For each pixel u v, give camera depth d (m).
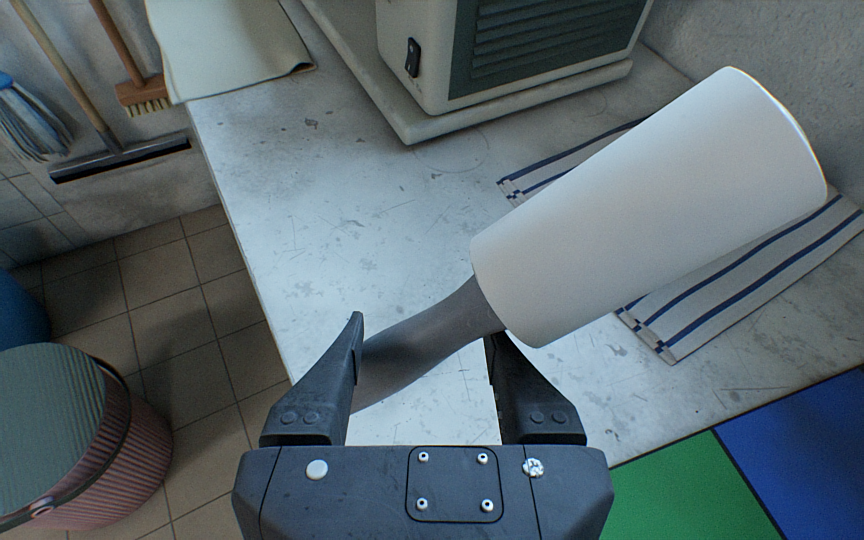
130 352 1.226
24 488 0.743
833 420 0.406
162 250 1.414
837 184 0.589
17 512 0.749
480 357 0.422
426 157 0.566
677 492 0.365
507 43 0.501
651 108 0.651
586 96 0.658
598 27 0.554
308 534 0.109
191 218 1.490
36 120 1.010
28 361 0.861
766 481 0.373
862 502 0.369
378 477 0.122
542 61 0.552
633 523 0.350
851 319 0.470
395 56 0.551
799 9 0.556
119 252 1.400
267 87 0.624
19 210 1.226
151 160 1.302
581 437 0.143
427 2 0.438
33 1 0.922
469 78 0.516
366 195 0.525
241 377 1.206
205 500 1.042
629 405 0.405
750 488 0.370
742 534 0.351
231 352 1.243
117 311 1.290
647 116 0.633
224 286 1.356
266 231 0.487
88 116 1.091
